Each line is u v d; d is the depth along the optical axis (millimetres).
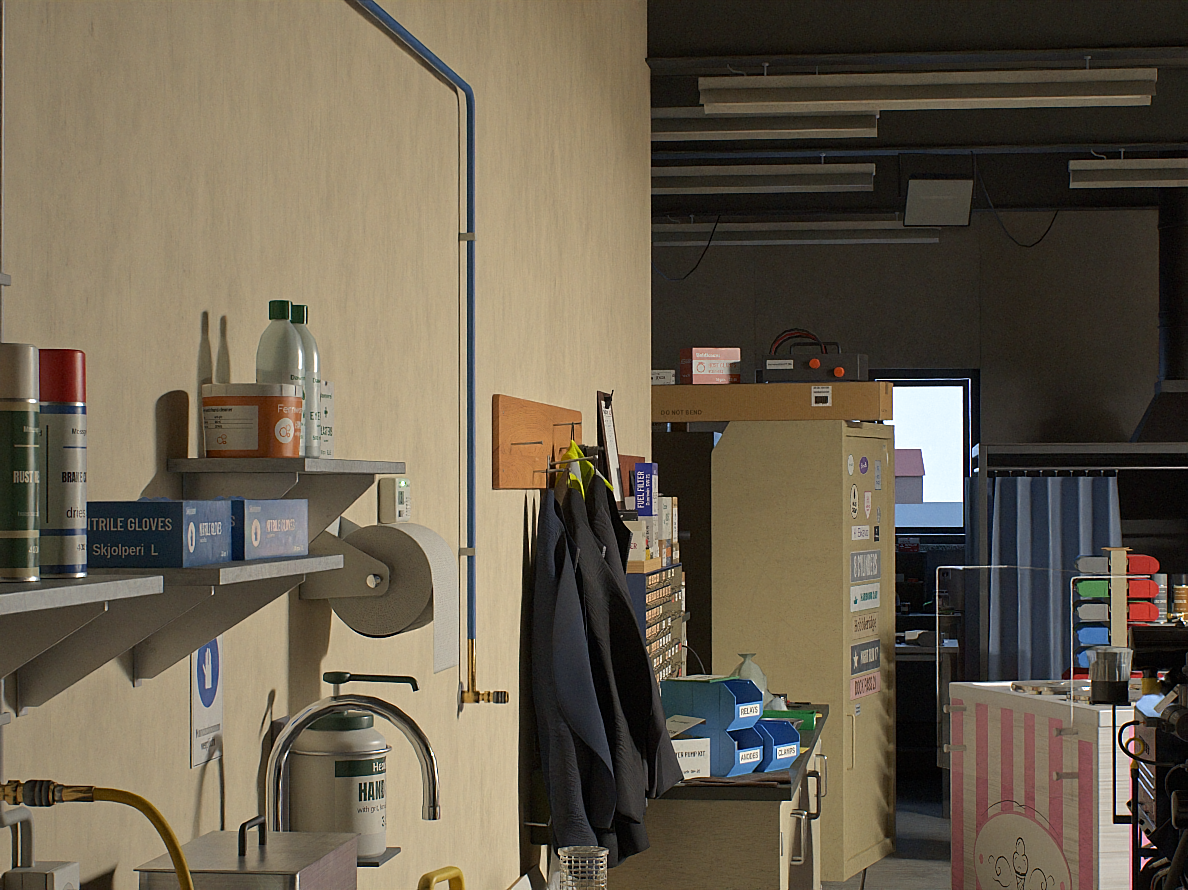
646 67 9053
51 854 2866
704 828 6582
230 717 3608
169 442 3322
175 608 2748
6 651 2397
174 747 3339
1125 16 8877
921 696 14488
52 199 2878
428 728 5045
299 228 4018
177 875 2555
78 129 2968
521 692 6206
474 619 5382
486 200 5735
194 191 3440
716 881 6576
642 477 7796
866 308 14557
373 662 4545
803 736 7866
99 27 3044
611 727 6278
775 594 10561
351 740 3808
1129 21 8875
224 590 3162
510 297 6063
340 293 4299
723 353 10778
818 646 10500
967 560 13300
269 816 3584
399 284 4782
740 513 10614
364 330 4482
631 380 8554
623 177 8348
